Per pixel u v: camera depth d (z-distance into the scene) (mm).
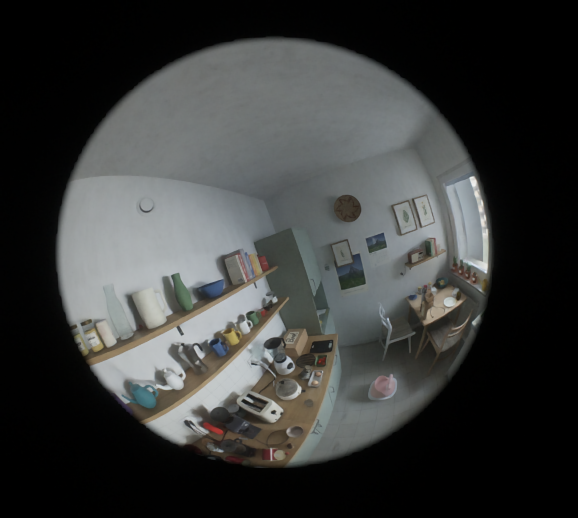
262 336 1099
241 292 1092
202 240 907
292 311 1381
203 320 719
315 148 971
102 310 205
